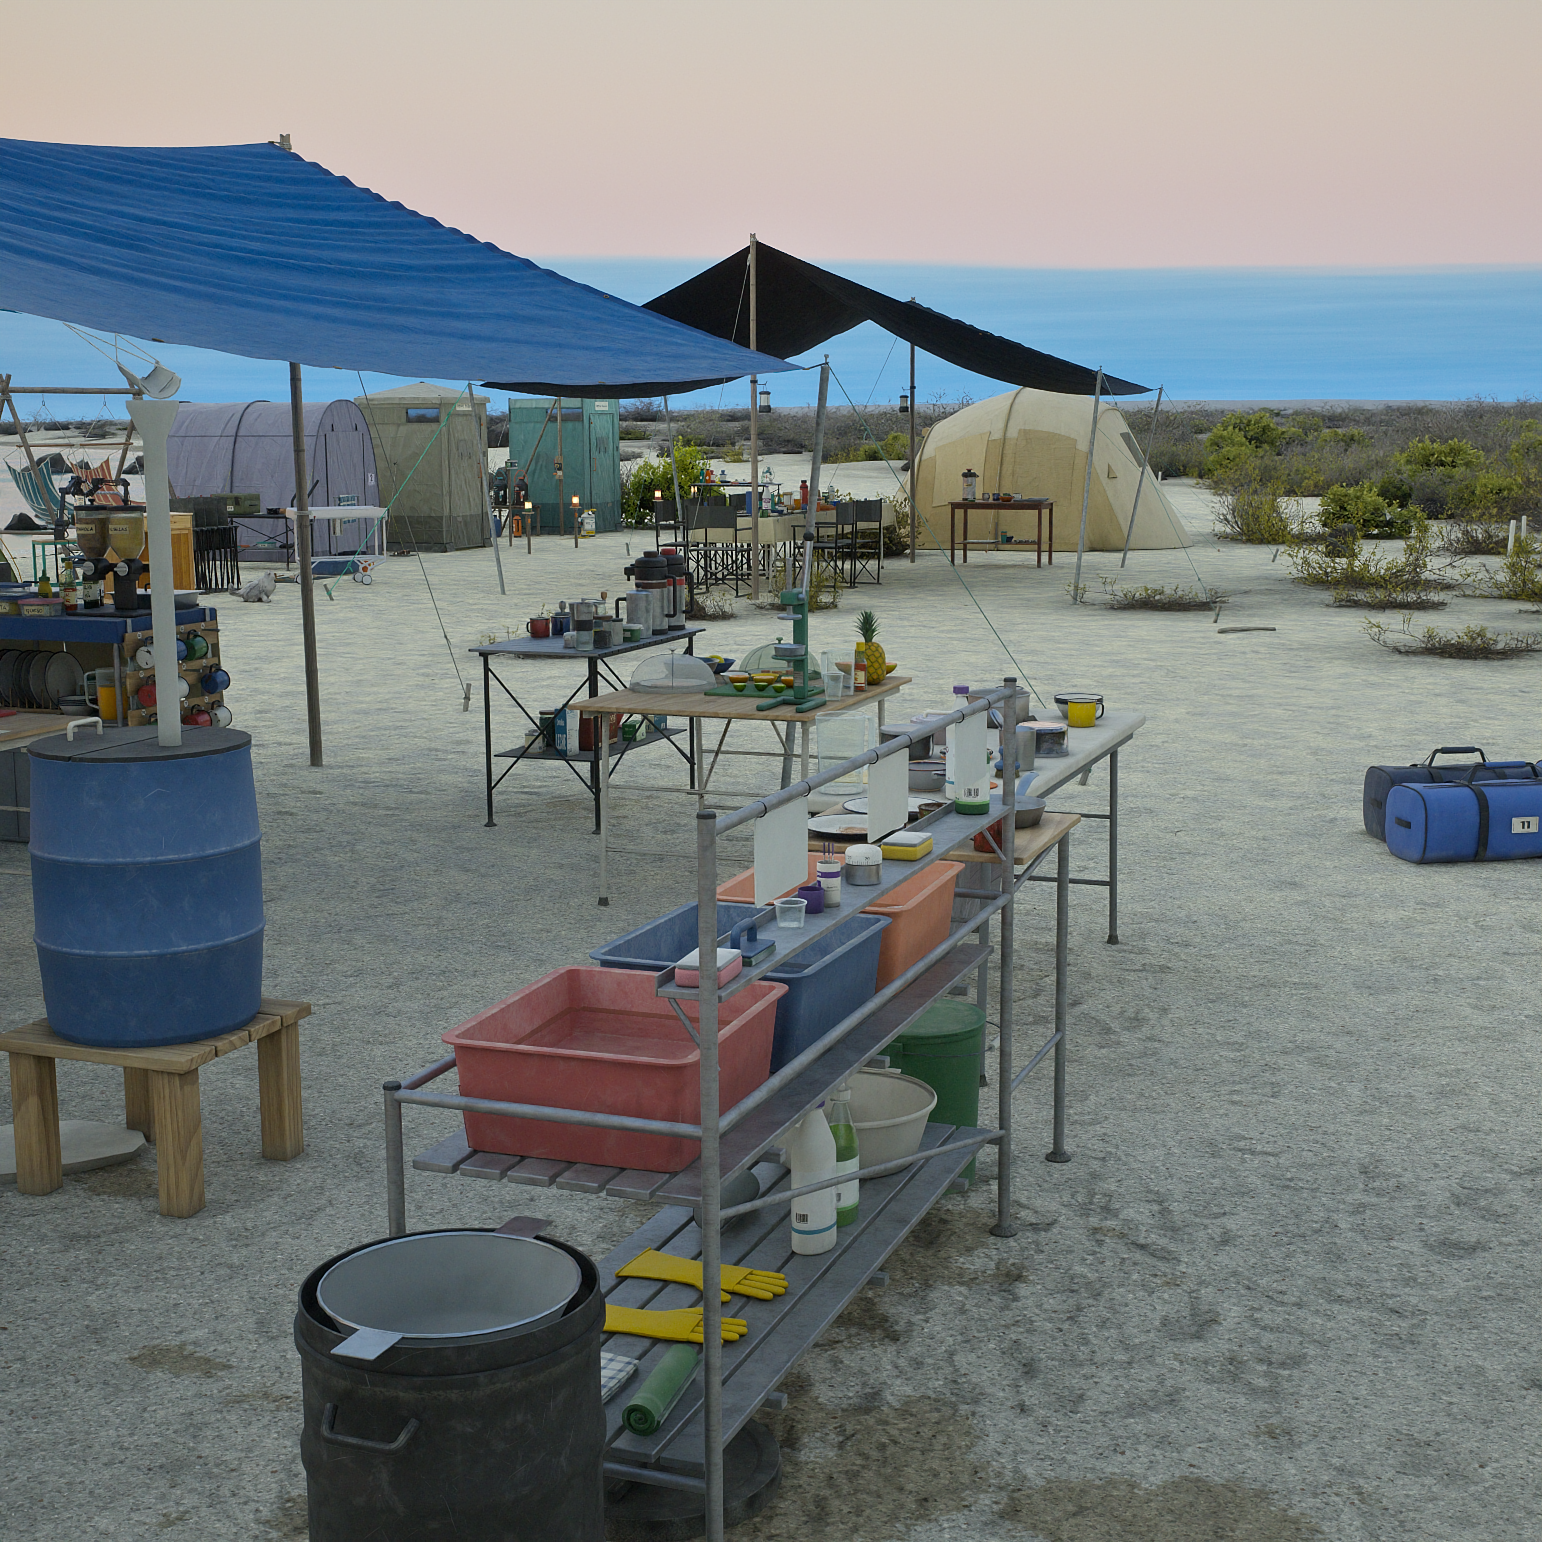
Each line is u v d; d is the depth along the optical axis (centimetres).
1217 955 675.7
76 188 837.0
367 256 890.4
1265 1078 550.6
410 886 783.4
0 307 448.0
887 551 2580.6
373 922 727.9
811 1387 377.4
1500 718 1191.6
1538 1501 336.2
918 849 377.8
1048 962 668.6
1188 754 1073.6
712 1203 293.4
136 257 765.8
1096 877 790.5
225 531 2119.7
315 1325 266.6
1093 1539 325.8
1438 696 1285.2
